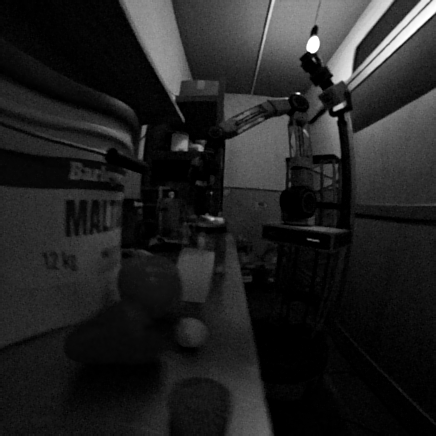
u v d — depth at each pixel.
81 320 0.181
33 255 0.141
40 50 0.373
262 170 2.563
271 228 0.909
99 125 0.181
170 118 0.942
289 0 1.061
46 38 0.387
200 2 1.076
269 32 1.236
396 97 0.821
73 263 0.176
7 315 0.139
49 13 0.349
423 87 0.724
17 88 0.124
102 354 0.117
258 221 2.615
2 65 0.117
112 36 0.357
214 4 1.081
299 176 0.893
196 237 0.421
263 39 1.290
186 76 1.807
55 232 0.156
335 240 0.695
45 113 0.131
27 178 0.132
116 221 0.250
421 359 0.686
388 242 0.869
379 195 0.972
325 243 0.706
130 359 0.123
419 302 0.675
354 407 0.784
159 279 0.215
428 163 0.671
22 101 0.126
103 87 0.547
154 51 0.912
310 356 0.796
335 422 0.725
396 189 0.814
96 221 0.204
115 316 0.133
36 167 0.135
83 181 0.179
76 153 0.164
